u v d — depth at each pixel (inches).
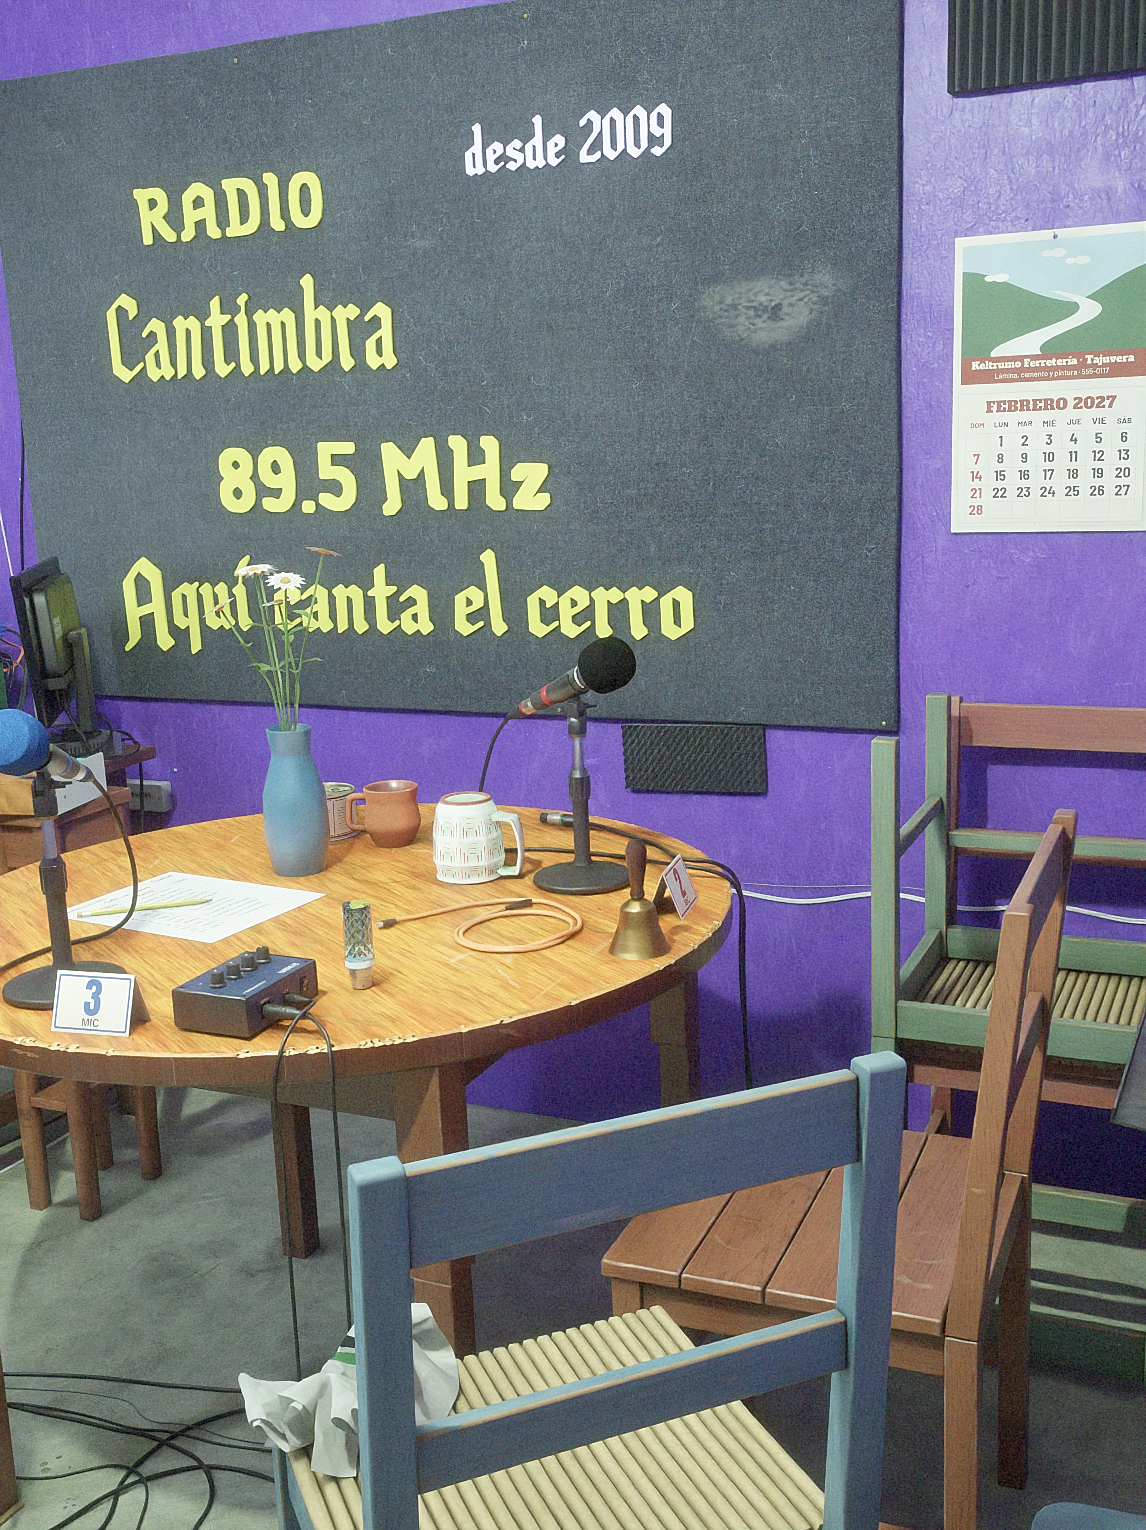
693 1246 69.95
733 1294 66.97
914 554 104.17
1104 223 95.44
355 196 114.36
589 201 107.25
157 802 133.38
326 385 118.60
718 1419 58.60
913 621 105.12
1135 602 99.17
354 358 117.14
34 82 123.63
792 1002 114.53
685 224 104.88
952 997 95.83
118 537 129.58
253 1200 113.73
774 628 108.16
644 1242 70.43
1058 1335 88.19
